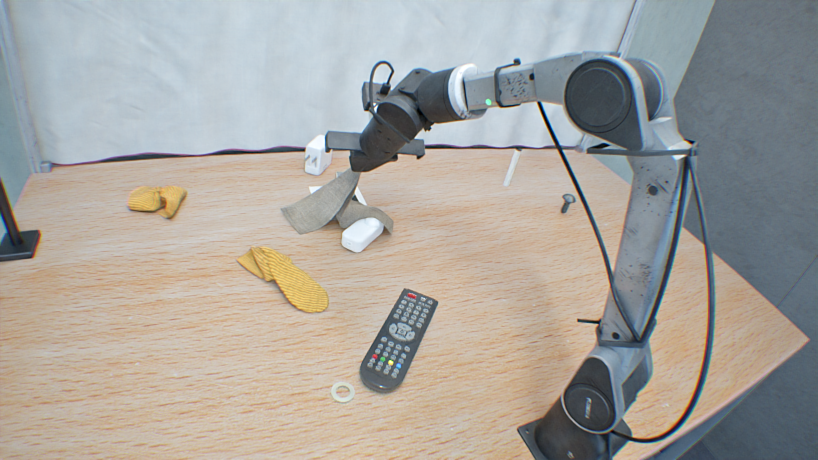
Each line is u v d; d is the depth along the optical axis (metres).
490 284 0.715
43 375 0.424
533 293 0.717
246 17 0.753
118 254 0.605
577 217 0.957
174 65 0.748
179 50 0.734
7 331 0.452
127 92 0.746
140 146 0.823
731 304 0.801
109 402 0.425
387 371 0.518
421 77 0.494
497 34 0.970
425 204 0.877
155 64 0.738
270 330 0.557
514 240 0.833
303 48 0.838
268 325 0.563
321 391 0.501
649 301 0.350
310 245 0.709
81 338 0.478
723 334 0.718
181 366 0.485
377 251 0.730
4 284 0.505
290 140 0.956
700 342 0.690
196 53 0.745
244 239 0.690
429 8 0.872
